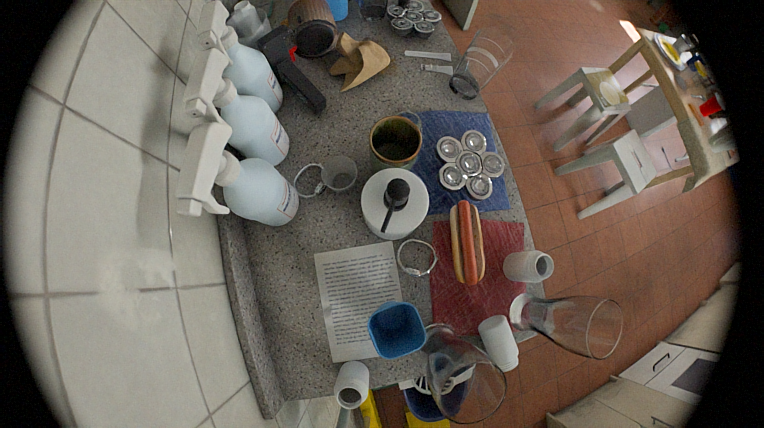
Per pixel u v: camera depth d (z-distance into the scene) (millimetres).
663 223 1305
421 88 465
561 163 1369
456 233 389
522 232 418
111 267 158
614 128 1421
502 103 1430
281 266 413
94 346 120
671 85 678
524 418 1131
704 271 1233
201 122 359
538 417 1128
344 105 459
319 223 424
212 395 237
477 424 1136
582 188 1344
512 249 413
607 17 1656
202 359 246
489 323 375
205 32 226
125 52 184
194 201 197
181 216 279
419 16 465
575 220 1312
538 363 1186
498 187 430
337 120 454
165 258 235
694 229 1294
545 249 1287
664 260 1260
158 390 166
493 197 428
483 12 1574
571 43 1550
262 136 341
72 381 92
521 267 348
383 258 415
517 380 1174
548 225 1308
